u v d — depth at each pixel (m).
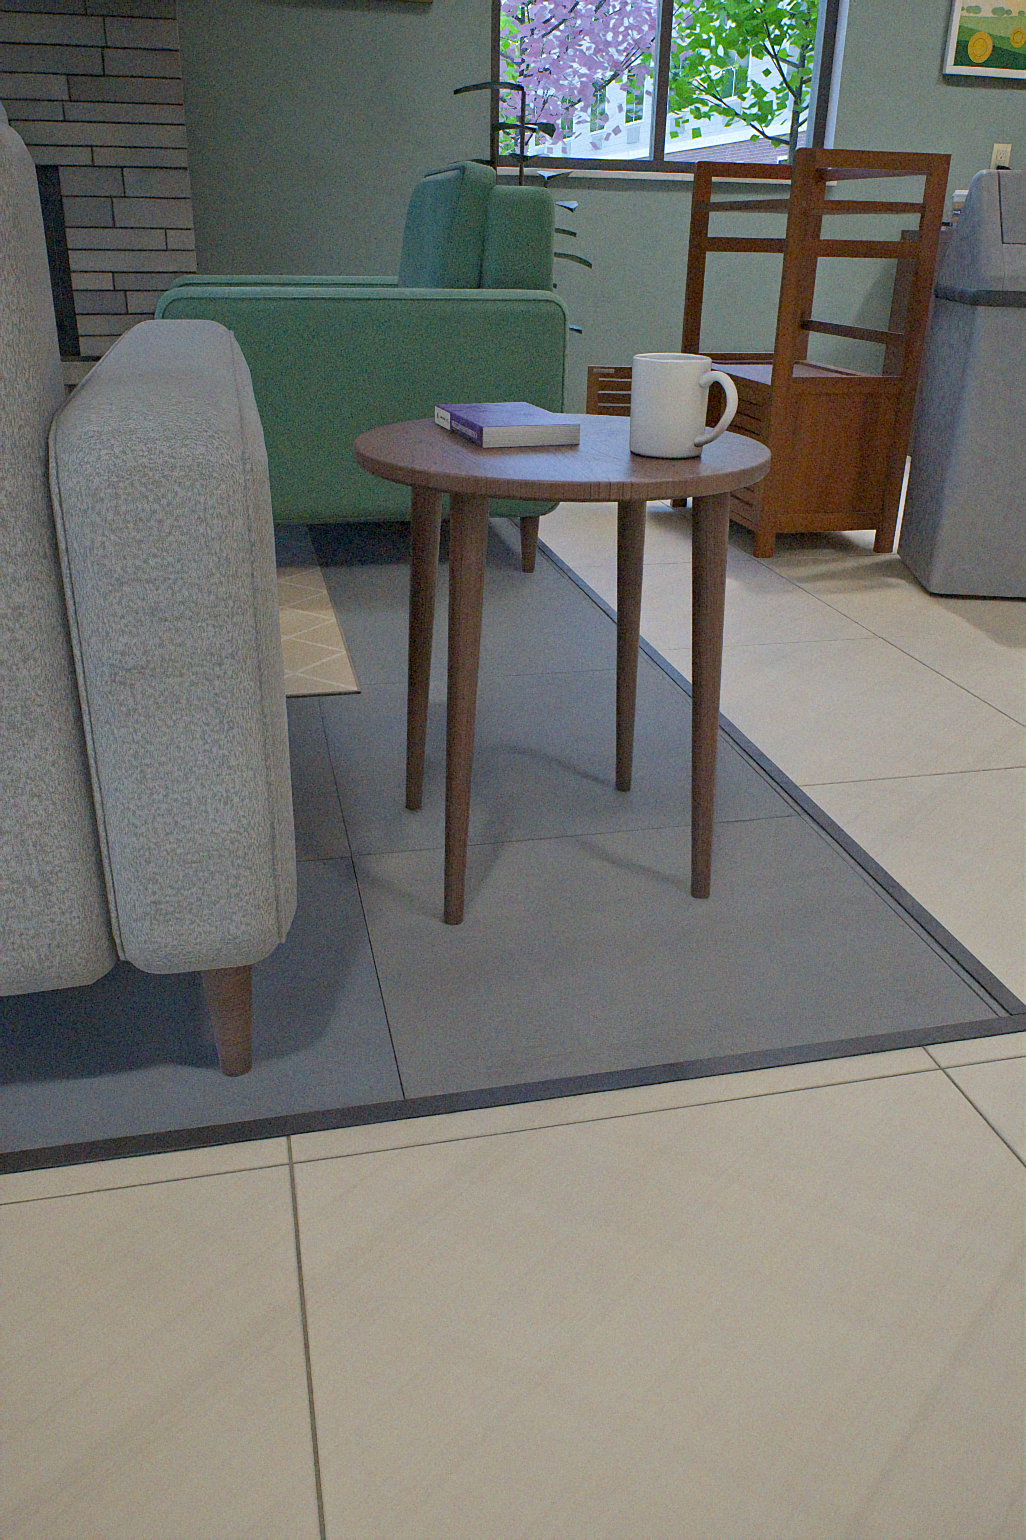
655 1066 1.095
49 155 3.181
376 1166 0.975
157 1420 0.762
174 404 0.812
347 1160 0.981
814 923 1.335
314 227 3.756
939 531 2.502
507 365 2.433
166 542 0.814
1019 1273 0.884
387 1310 0.844
